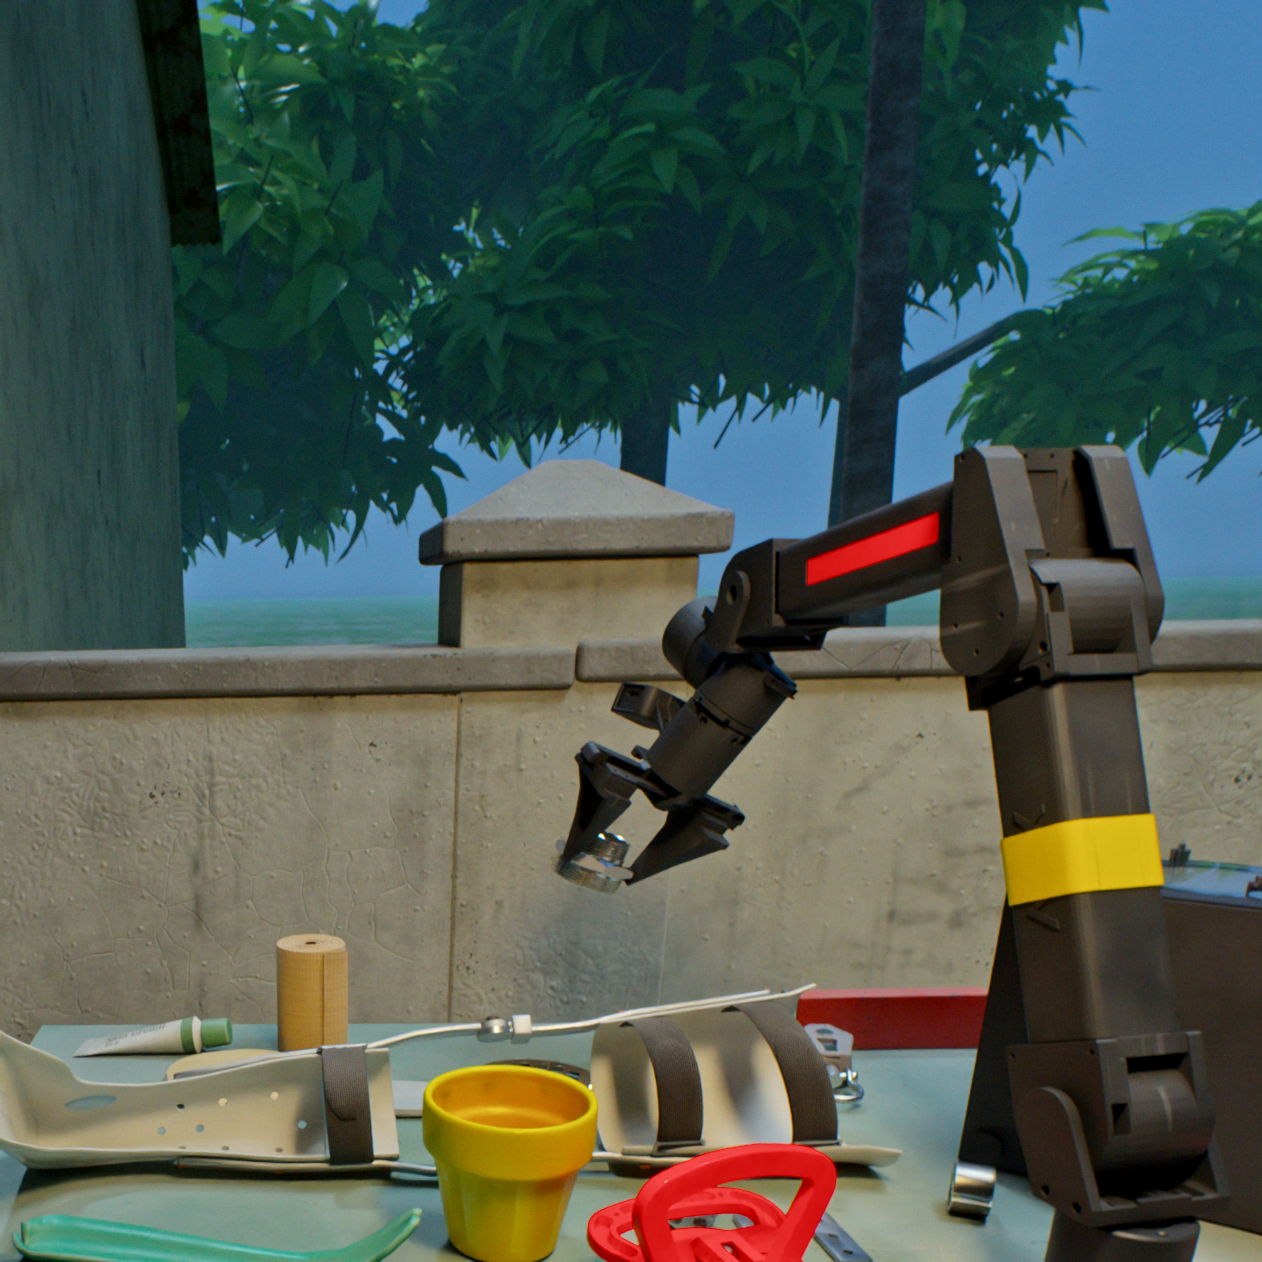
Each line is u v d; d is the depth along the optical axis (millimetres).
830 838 1657
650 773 966
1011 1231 766
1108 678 627
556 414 12169
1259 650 1540
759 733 1617
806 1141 812
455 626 1642
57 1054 1104
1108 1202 623
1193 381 12479
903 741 1612
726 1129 888
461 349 11839
